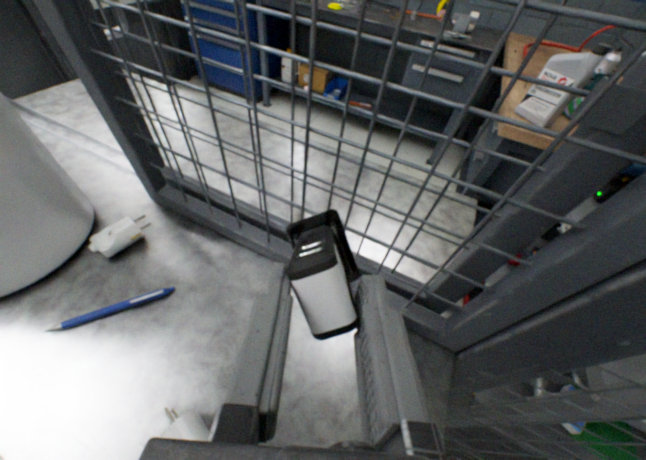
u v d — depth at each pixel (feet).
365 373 0.368
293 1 0.603
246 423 0.244
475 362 1.045
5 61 5.805
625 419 0.977
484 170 3.797
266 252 1.251
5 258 0.965
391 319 0.373
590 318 0.647
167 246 1.286
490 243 0.777
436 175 0.627
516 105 3.616
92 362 0.949
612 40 5.849
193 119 2.023
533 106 3.249
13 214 0.932
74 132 1.770
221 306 1.124
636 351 0.704
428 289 1.142
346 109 0.726
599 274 0.572
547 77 3.046
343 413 0.925
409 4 6.967
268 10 0.650
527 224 0.685
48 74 6.507
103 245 1.155
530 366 0.897
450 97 6.292
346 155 1.916
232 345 1.030
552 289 0.655
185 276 1.195
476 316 0.864
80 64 0.900
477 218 5.432
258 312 0.350
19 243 0.980
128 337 1.013
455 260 0.960
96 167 1.587
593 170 0.541
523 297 0.716
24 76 6.156
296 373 0.990
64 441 0.811
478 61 5.604
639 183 0.477
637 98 0.441
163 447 0.201
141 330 1.033
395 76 8.298
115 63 1.072
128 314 1.066
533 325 0.755
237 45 7.705
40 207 1.013
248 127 2.027
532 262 0.683
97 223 1.332
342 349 1.060
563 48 5.910
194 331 1.049
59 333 0.998
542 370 0.948
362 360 0.394
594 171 0.541
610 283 0.573
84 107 1.984
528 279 0.670
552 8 0.373
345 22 6.228
